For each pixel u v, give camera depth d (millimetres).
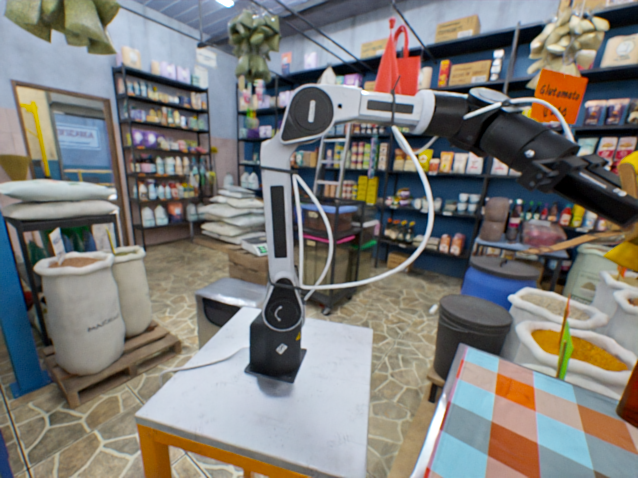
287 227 404
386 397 1629
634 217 277
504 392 441
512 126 352
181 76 3979
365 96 367
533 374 485
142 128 4003
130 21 3646
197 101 4255
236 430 364
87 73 3407
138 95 3575
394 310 2662
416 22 3324
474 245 3064
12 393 1524
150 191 3957
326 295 2546
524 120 349
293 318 422
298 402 412
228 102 5032
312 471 324
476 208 3088
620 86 2476
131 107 3847
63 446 1265
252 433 361
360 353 529
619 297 1276
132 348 1787
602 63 2305
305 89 339
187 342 2039
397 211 3897
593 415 406
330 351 531
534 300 1350
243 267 2760
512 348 1365
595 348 1012
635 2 2091
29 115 5565
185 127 4137
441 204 3540
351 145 4123
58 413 1427
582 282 2172
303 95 339
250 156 5437
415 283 3341
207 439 355
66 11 1179
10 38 2871
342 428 374
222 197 4344
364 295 2952
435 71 3303
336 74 3873
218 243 4265
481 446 351
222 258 3894
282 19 2478
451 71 2931
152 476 405
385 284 3268
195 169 4428
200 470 1194
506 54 2894
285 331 442
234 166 5408
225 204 4346
